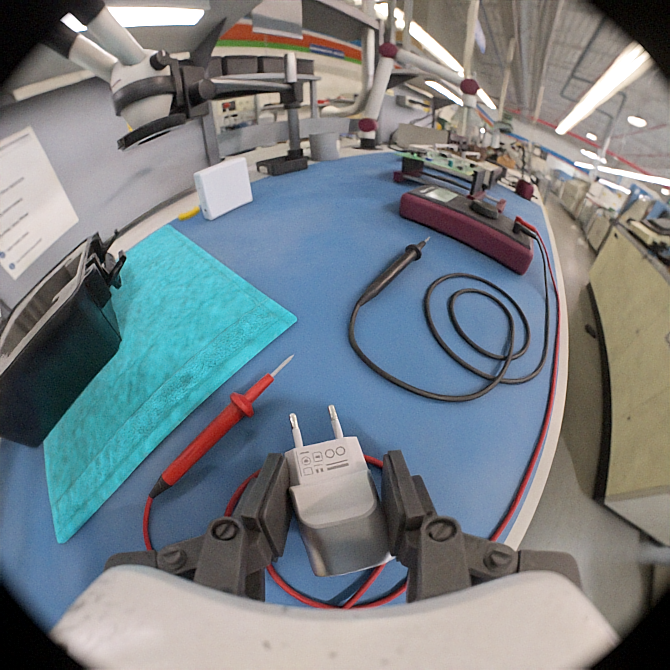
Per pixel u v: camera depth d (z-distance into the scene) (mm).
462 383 137
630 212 1361
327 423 125
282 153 697
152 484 92
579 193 3375
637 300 704
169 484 89
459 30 2143
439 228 248
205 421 122
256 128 496
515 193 505
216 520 50
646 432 370
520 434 110
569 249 2371
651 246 593
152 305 180
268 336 156
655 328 491
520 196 491
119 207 300
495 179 463
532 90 1865
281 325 161
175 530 76
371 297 175
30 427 64
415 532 51
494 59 3213
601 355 1108
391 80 529
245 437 118
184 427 118
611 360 901
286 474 87
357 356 151
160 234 288
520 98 3105
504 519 78
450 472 103
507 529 74
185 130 309
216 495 95
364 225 260
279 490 74
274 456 87
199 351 148
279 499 72
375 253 222
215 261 216
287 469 90
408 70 444
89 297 108
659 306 473
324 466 90
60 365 90
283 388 138
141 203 343
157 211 438
